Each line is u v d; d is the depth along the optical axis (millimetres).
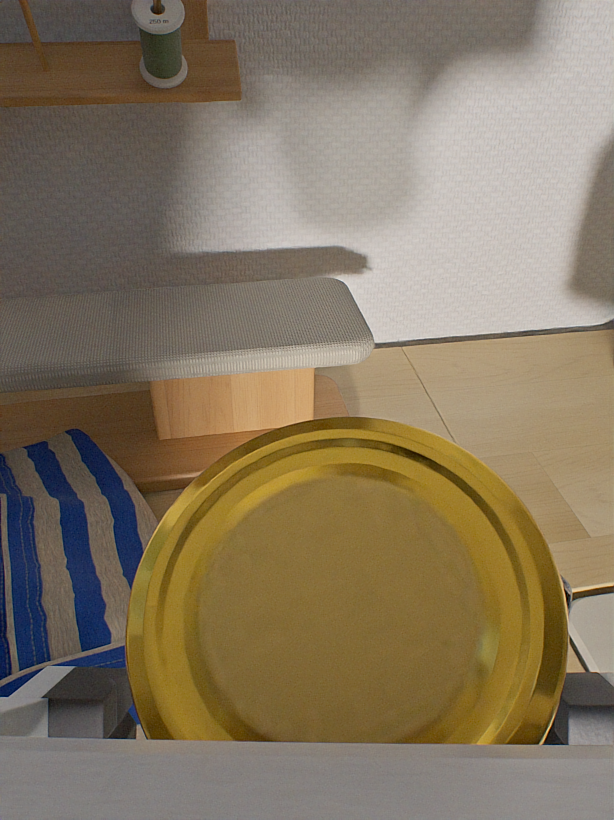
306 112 524
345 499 110
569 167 592
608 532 456
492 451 523
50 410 530
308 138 536
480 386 596
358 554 105
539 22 519
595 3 518
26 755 65
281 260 591
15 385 412
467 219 602
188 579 107
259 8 477
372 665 97
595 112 568
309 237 583
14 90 437
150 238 557
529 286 655
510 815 56
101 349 429
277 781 61
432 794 59
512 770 63
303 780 61
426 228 600
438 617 99
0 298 561
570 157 587
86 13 459
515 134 566
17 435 504
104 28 466
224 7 473
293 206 565
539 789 60
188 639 102
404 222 592
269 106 516
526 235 623
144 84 452
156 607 105
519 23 516
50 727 102
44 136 498
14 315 463
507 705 92
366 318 641
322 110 526
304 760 65
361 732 93
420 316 651
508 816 55
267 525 109
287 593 104
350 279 614
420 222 595
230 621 102
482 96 543
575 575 425
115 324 455
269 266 592
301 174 551
